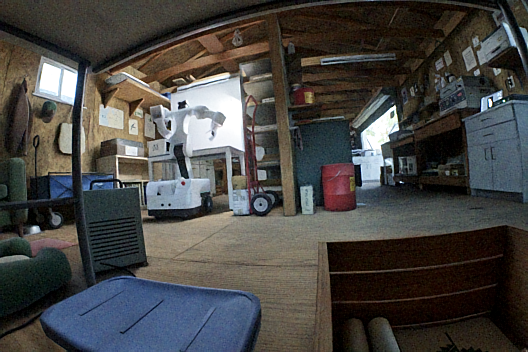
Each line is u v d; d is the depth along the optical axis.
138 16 0.354
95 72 0.507
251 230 1.318
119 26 0.368
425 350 0.233
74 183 0.419
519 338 0.148
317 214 1.666
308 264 0.717
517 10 0.760
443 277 0.290
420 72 2.900
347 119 2.041
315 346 0.123
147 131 3.508
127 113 3.043
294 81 2.402
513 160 0.944
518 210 0.772
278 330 0.384
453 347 0.213
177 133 2.197
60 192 1.561
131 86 2.563
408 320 0.308
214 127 2.468
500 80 1.296
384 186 3.744
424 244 0.305
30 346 0.240
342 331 0.316
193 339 0.226
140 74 3.313
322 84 5.902
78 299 0.291
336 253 0.355
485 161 1.262
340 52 3.991
